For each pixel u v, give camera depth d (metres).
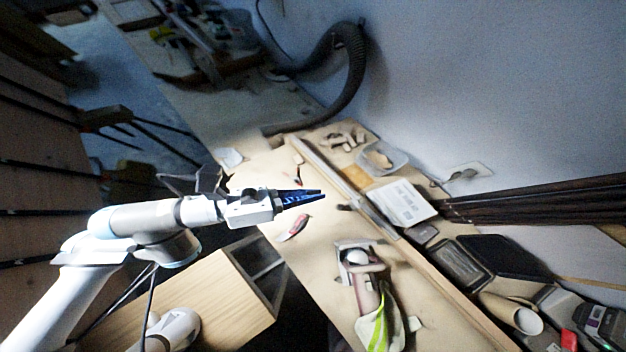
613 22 0.224
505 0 0.275
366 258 0.483
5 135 0.619
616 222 0.297
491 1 0.286
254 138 0.812
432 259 0.530
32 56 1.903
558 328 0.470
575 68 0.268
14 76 0.800
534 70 0.301
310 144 0.703
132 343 0.432
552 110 0.317
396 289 0.515
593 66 0.256
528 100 0.332
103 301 0.551
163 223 0.208
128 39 0.935
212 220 0.230
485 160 0.474
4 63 0.800
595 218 0.316
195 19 1.016
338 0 0.481
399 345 0.416
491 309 0.465
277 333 1.139
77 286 0.217
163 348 0.358
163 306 0.461
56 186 0.651
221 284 0.483
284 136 0.819
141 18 0.948
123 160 1.388
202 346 0.432
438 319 0.489
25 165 0.591
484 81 0.362
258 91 0.925
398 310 0.464
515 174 0.440
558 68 0.280
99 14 2.461
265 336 1.132
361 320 0.409
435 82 0.435
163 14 1.029
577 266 0.433
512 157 0.419
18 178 0.572
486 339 0.471
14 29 1.693
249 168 0.657
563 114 0.310
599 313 0.429
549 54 0.278
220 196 0.231
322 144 0.674
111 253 0.233
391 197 0.522
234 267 0.500
